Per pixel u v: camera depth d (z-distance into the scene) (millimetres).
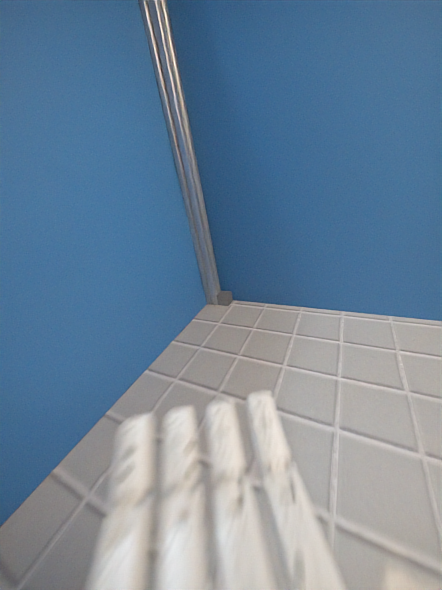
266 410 107
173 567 70
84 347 393
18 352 310
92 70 369
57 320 351
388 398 379
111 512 85
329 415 370
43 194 322
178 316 622
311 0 368
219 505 83
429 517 252
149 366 536
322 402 391
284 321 607
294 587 65
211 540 264
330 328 554
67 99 340
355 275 548
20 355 312
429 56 345
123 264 451
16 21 281
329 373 441
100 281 410
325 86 411
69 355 371
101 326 419
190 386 466
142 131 468
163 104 507
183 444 98
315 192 499
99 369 421
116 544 75
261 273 655
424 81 359
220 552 73
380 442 324
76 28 343
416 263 483
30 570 263
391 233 476
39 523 302
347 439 335
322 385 420
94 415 419
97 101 380
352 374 431
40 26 303
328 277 578
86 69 360
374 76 380
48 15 310
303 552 70
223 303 723
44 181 322
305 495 84
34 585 252
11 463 311
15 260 300
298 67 414
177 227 590
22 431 320
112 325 439
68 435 379
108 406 444
